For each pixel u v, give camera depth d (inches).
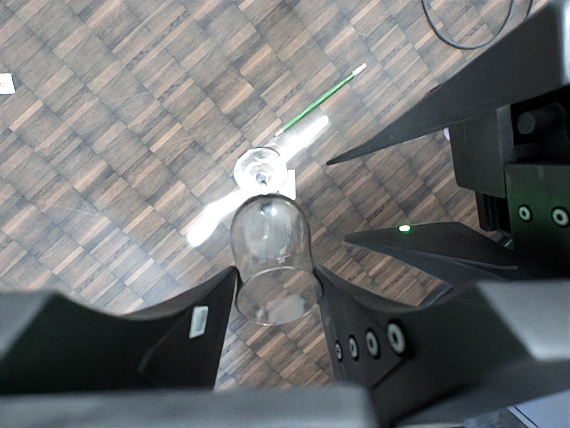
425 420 2.16
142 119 12.61
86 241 13.05
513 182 3.81
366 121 13.88
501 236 15.16
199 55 12.53
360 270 14.99
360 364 2.91
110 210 12.99
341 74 13.41
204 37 12.45
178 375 2.56
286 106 13.31
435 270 4.54
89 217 12.92
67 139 12.35
